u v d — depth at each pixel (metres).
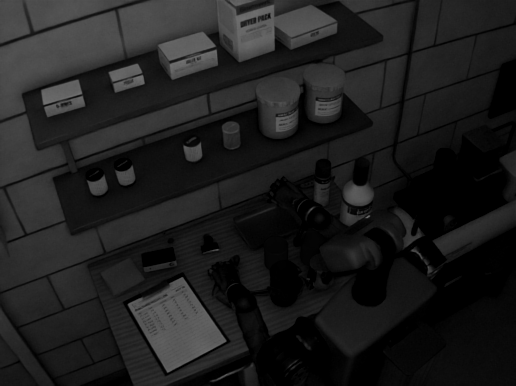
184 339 1.797
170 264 1.983
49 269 1.948
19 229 1.769
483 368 2.588
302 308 1.867
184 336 1.805
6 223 1.729
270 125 1.738
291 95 1.685
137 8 1.463
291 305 1.877
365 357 1.262
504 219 2.375
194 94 1.438
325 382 2.347
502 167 2.232
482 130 2.174
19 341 2.067
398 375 1.228
